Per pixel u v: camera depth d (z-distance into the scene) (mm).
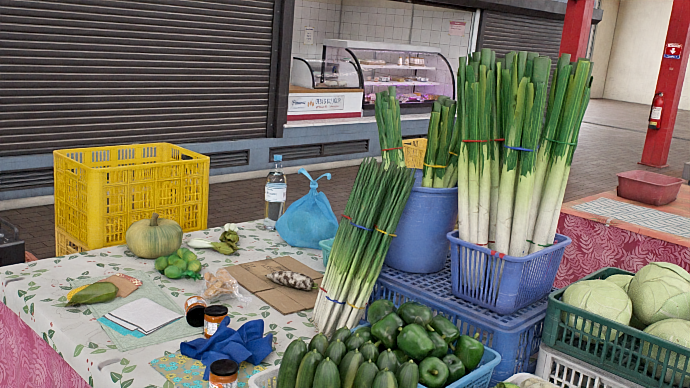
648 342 1506
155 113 6477
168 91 6518
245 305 2034
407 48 9790
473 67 1670
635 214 3606
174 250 2362
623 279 1763
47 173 5781
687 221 3557
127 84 6194
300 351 1335
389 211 1792
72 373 1758
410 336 1472
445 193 1865
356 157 8614
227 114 7090
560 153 1749
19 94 5528
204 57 6721
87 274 2157
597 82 23340
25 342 1993
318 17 11589
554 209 1784
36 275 2113
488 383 1601
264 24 7163
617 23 23234
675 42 10099
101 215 2821
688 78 21822
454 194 1891
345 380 1309
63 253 3166
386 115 1995
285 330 1895
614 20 23148
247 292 2131
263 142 7431
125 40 6080
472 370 1651
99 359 1651
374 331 1535
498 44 10544
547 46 11673
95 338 1752
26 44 5474
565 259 3642
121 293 2013
